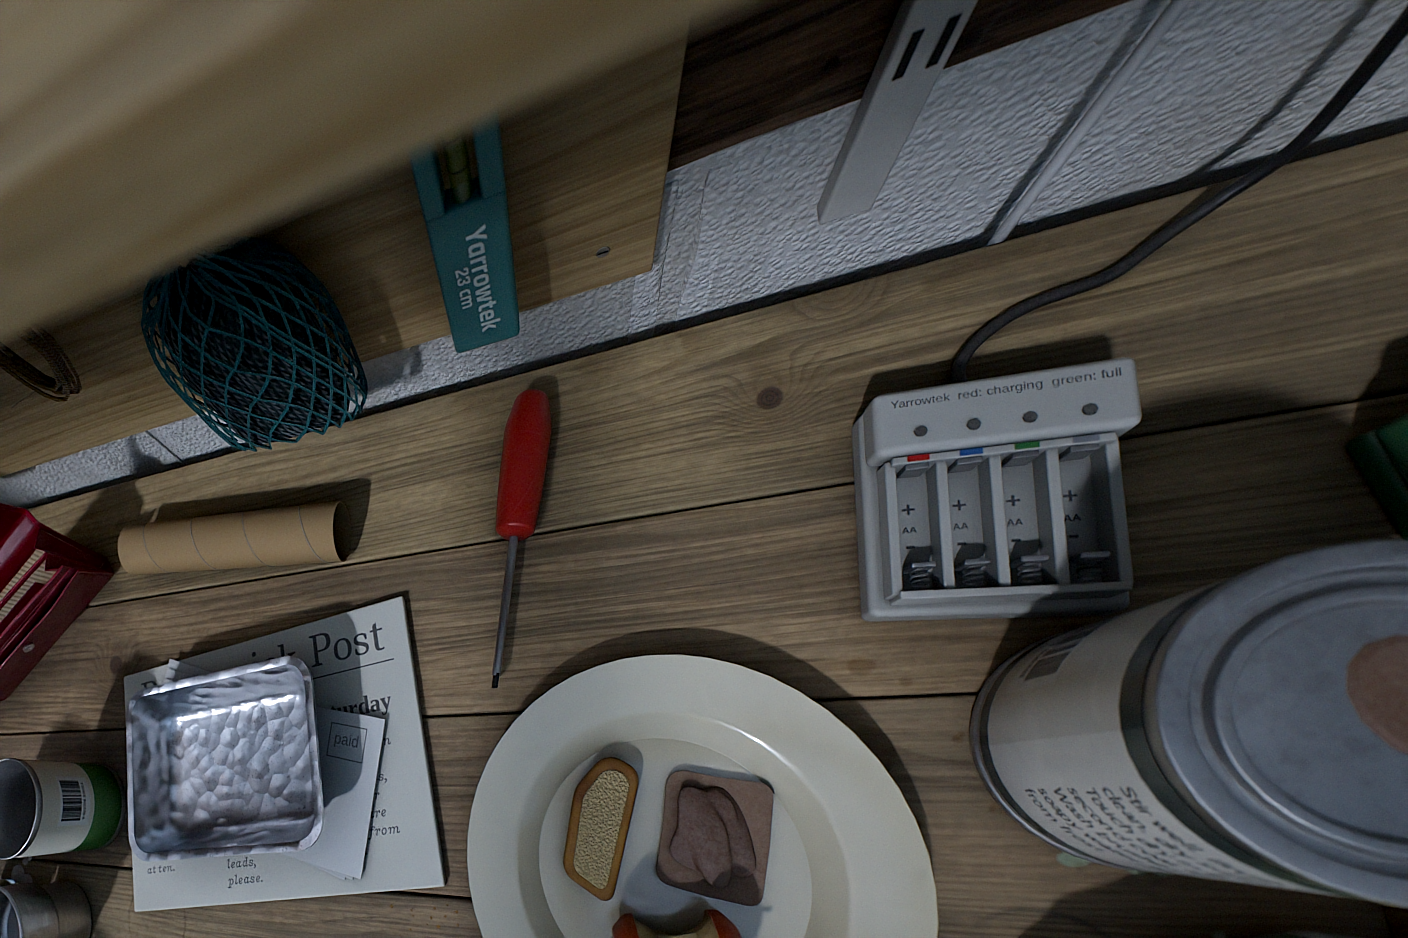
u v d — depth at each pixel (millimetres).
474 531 463
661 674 378
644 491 414
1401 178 287
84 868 588
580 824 387
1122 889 295
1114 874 297
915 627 342
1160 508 307
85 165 68
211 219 74
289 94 61
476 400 476
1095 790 255
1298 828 205
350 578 504
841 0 267
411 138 65
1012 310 338
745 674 357
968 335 349
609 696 391
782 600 371
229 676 477
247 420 441
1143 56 262
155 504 613
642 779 388
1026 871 310
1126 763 236
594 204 341
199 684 490
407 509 490
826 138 323
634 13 54
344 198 339
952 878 322
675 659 374
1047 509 308
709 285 417
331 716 479
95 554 612
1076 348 329
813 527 369
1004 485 322
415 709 455
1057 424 303
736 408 396
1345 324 288
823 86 300
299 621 520
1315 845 204
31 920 508
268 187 70
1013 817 312
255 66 58
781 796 355
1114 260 327
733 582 384
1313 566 209
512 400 463
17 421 550
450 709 452
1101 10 270
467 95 61
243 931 503
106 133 65
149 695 512
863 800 328
